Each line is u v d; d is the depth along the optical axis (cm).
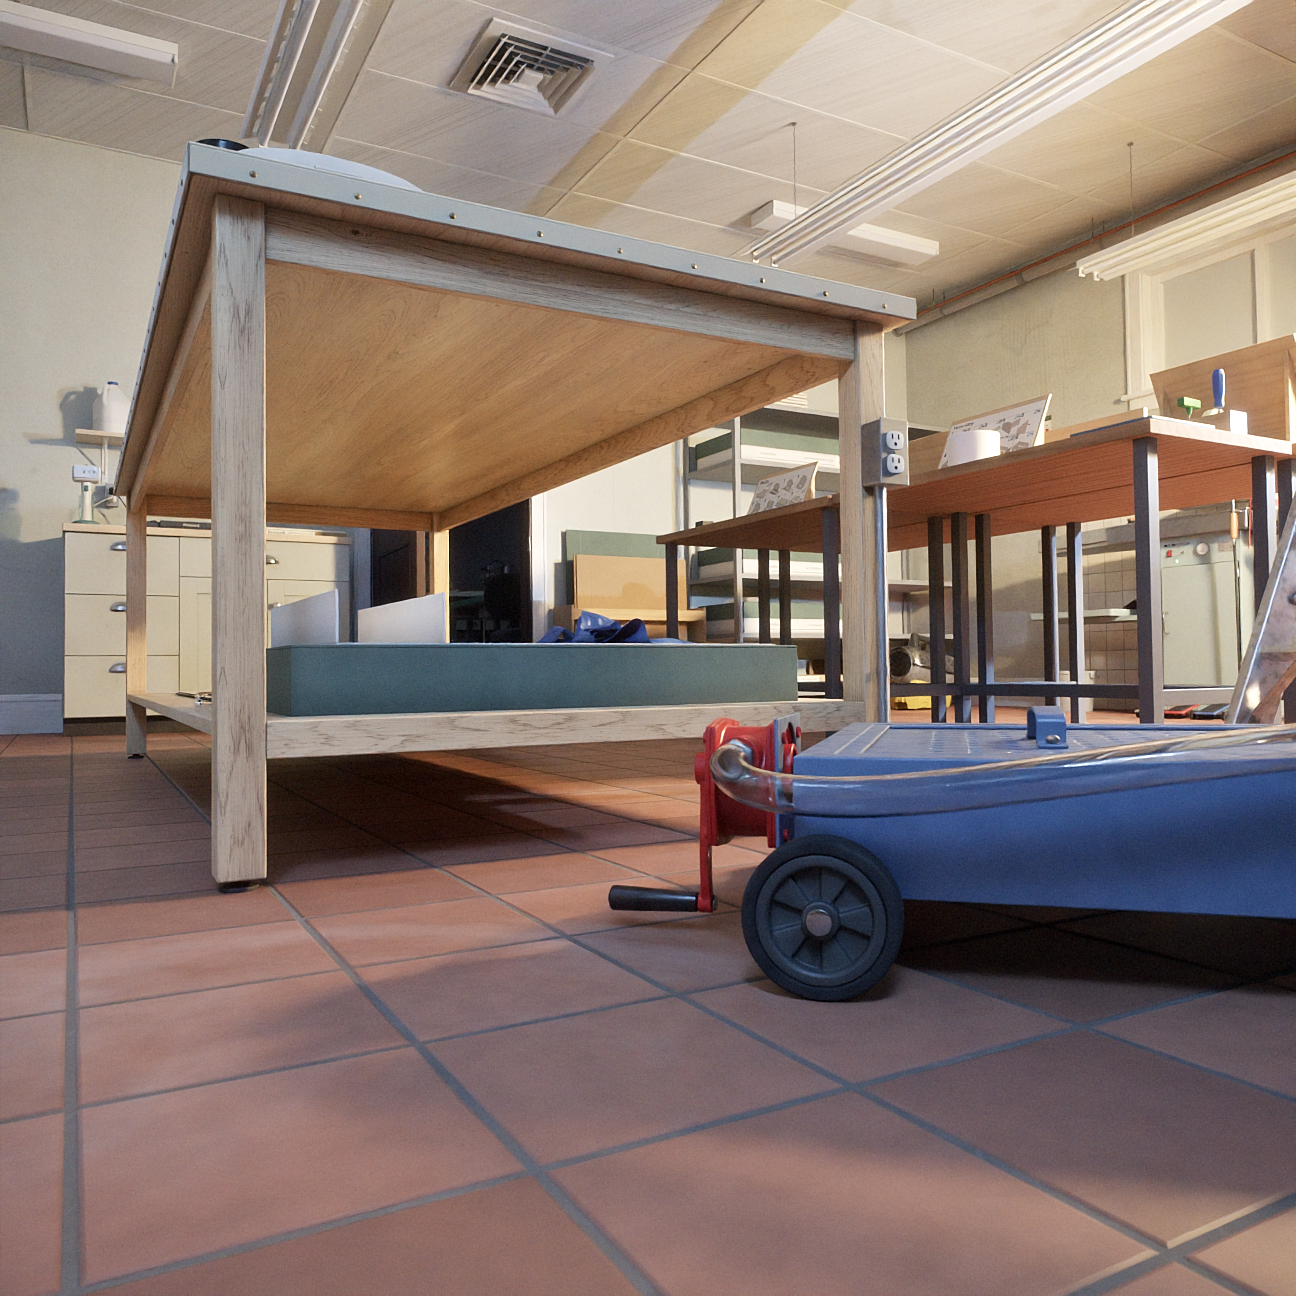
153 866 138.7
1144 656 254.8
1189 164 518.6
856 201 437.6
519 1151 55.4
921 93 451.4
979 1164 53.1
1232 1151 54.2
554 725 140.7
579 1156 54.8
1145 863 76.7
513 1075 65.6
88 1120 59.7
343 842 156.5
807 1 387.5
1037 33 409.5
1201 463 290.0
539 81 431.0
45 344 476.1
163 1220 48.6
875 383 170.3
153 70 414.0
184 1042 72.1
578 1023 75.1
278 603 472.8
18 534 468.7
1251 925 100.8
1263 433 301.0
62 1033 74.3
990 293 652.7
